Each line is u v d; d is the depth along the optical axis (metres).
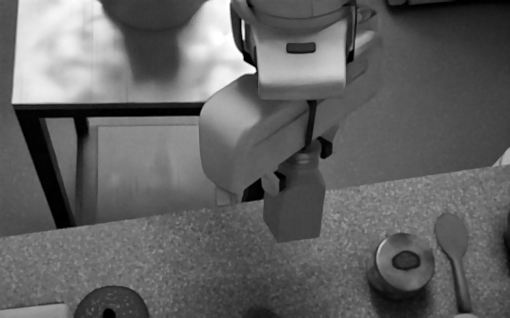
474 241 1.027
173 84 1.069
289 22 0.565
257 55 0.563
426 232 1.025
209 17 1.123
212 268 0.972
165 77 1.072
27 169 1.964
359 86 0.695
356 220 1.021
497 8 2.354
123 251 0.968
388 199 1.039
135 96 1.054
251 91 0.620
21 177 1.953
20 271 0.944
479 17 2.331
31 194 1.936
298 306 0.963
